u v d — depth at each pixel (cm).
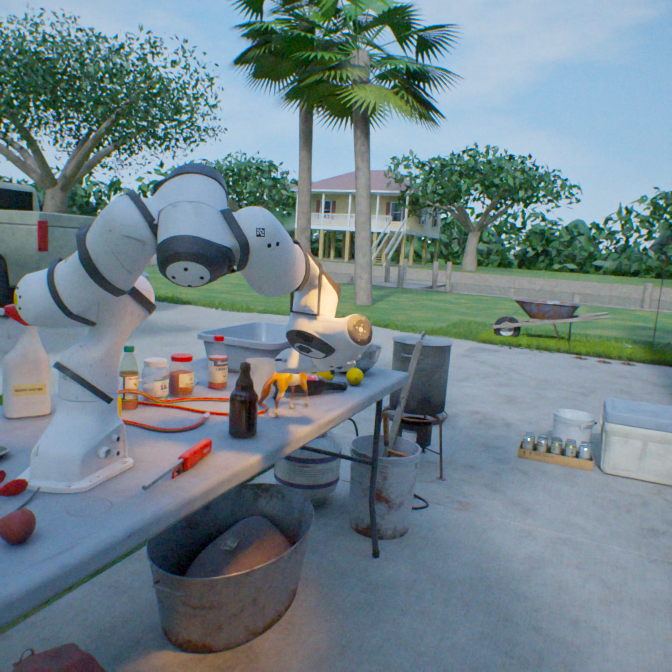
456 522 263.6
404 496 242.6
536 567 229.4
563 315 786.5
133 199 91.8
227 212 93.4
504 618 195.8
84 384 110.1
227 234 92.8
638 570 232.1
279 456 135.8
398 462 237.2
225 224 93.3
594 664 176.1
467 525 261.4
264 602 175.4
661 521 278.1
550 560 235.5
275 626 184.3
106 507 99.1
